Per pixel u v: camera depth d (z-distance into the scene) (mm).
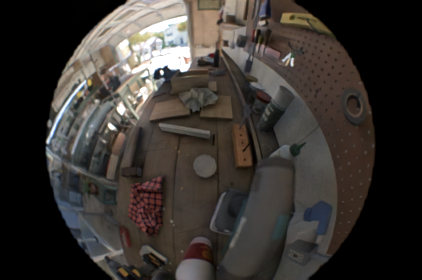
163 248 173
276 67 233
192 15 746
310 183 151
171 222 234
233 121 427
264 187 83
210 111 429
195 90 460
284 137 295
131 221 207
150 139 384
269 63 265
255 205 78
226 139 382
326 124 97
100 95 709
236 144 327
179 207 263
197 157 314
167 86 601
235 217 180
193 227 231
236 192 213
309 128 170
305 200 151
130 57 1062
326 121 96
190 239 207
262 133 361
